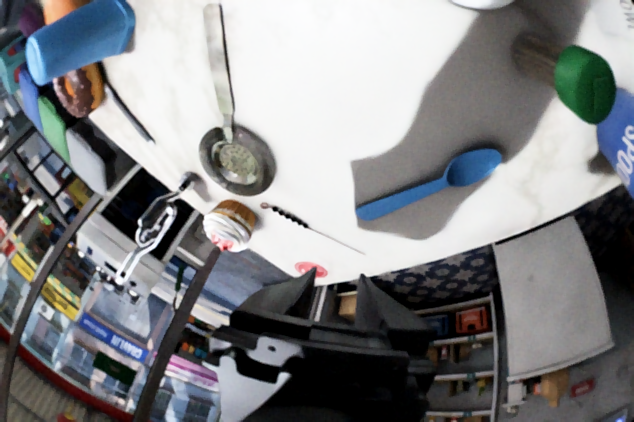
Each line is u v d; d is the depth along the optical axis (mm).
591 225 744
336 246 302
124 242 759
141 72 162
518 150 134
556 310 582
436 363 1710
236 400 60
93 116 220
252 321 76
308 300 132
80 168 771
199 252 1348
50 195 950
